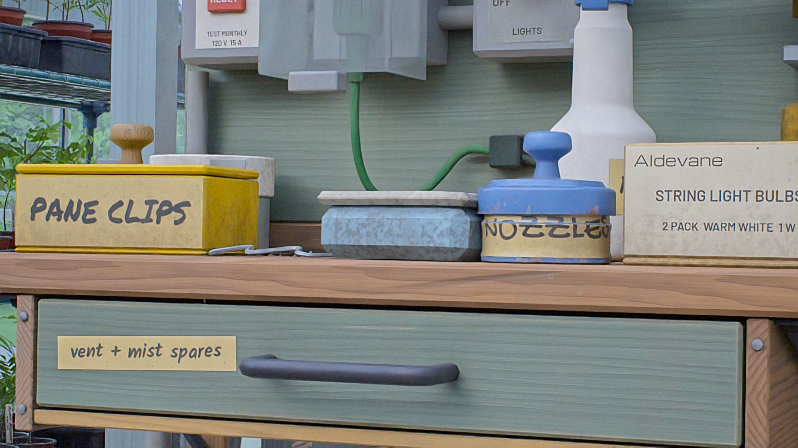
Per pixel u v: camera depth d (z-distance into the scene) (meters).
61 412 0.976
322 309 0.915
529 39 1.064
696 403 0.837
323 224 0.944
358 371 0.865
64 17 3.454
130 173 0.986
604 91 1.001
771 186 0.839
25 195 1.002
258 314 0.927
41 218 0.999
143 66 1.243
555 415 0.864
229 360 0.933
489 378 0.877
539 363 0.867
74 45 2.861
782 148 0.837
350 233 0.933
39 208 0.999
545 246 0.872
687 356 0.839
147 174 0.994
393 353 0.897
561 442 0.865
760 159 0.842
